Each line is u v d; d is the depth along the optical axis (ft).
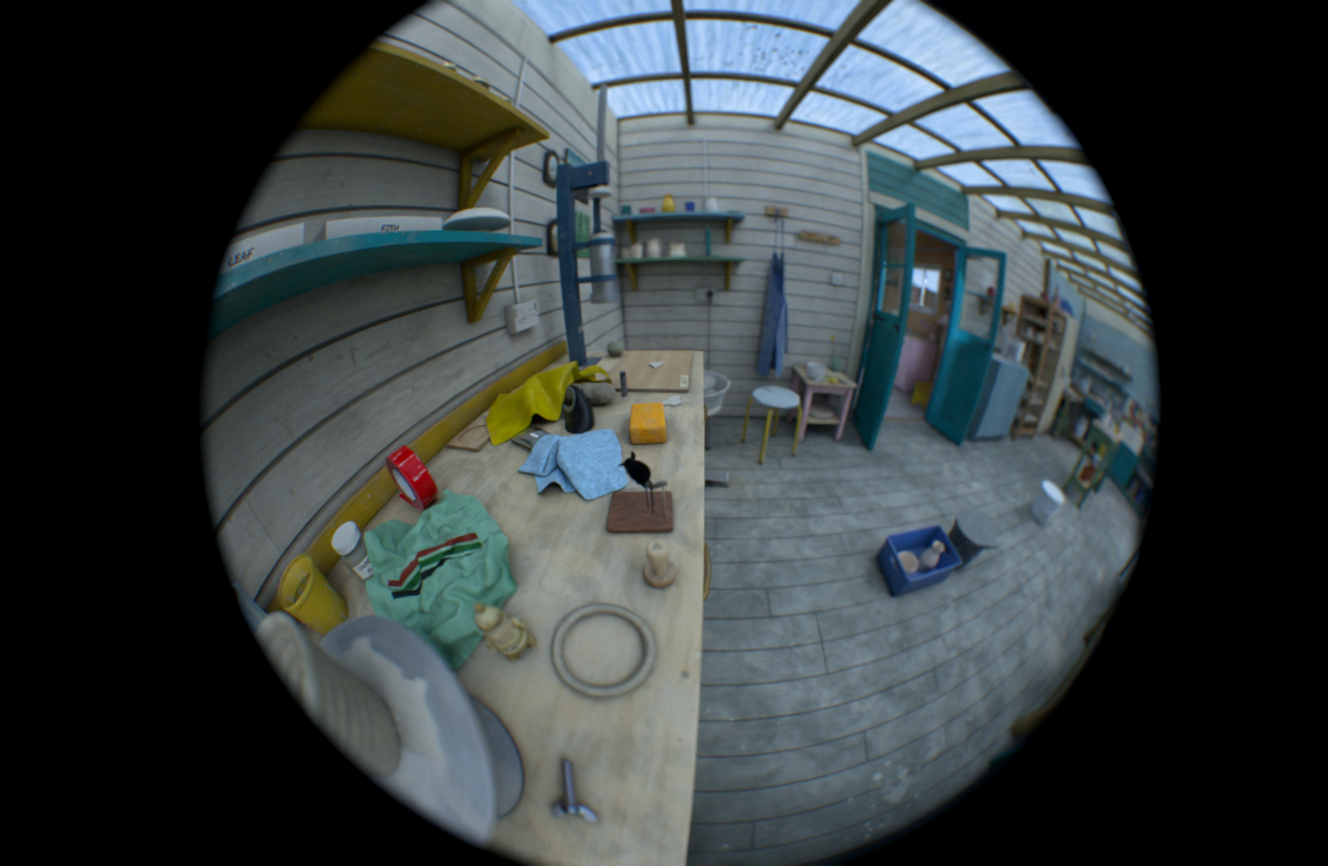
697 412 2.173
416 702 0.183
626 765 0.336
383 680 0.177
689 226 5.839
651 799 0.233
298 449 0.504
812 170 4.801
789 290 6.354
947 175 3.798
